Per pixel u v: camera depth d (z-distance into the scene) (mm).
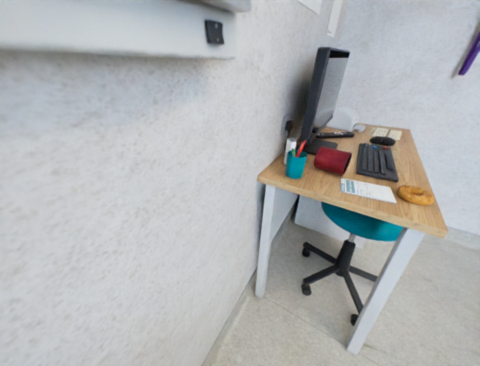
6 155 218
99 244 326
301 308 1133
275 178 795
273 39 631
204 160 490
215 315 829
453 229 1588
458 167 1435
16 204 234
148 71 317
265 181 805
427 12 1233
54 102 237
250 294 1176
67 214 277
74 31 176
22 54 209
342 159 792
